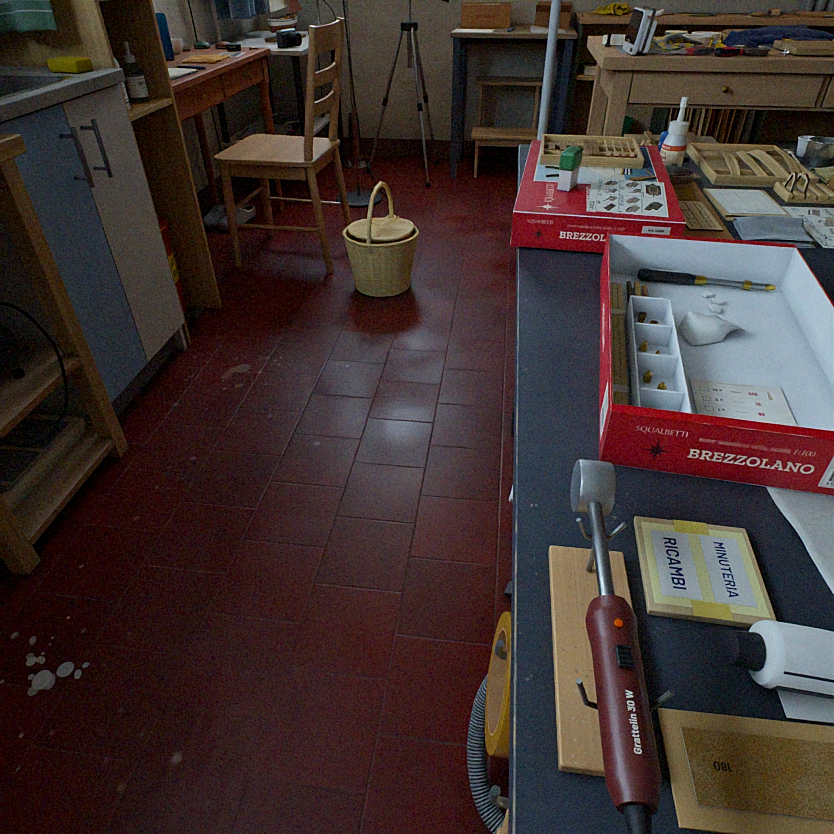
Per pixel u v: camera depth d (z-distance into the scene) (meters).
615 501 0.478
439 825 0.964
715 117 3.599
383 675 1.164
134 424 1.782
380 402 1.866
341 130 3.891
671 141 1.145
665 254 0.779
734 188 1.103
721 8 3.389
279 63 3.843
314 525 1.467
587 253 0.869
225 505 1.521
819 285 0.656
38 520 1.389
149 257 1.819
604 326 0.639
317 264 2.686
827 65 1.974
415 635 1.231
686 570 0.417
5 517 1.270
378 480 1.591
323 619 1.261
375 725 1.089
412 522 1.474
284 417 1.807
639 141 2.545
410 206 3.291
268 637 1.228
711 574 0.414
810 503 0.475
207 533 1.448
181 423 1.785
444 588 1.322
